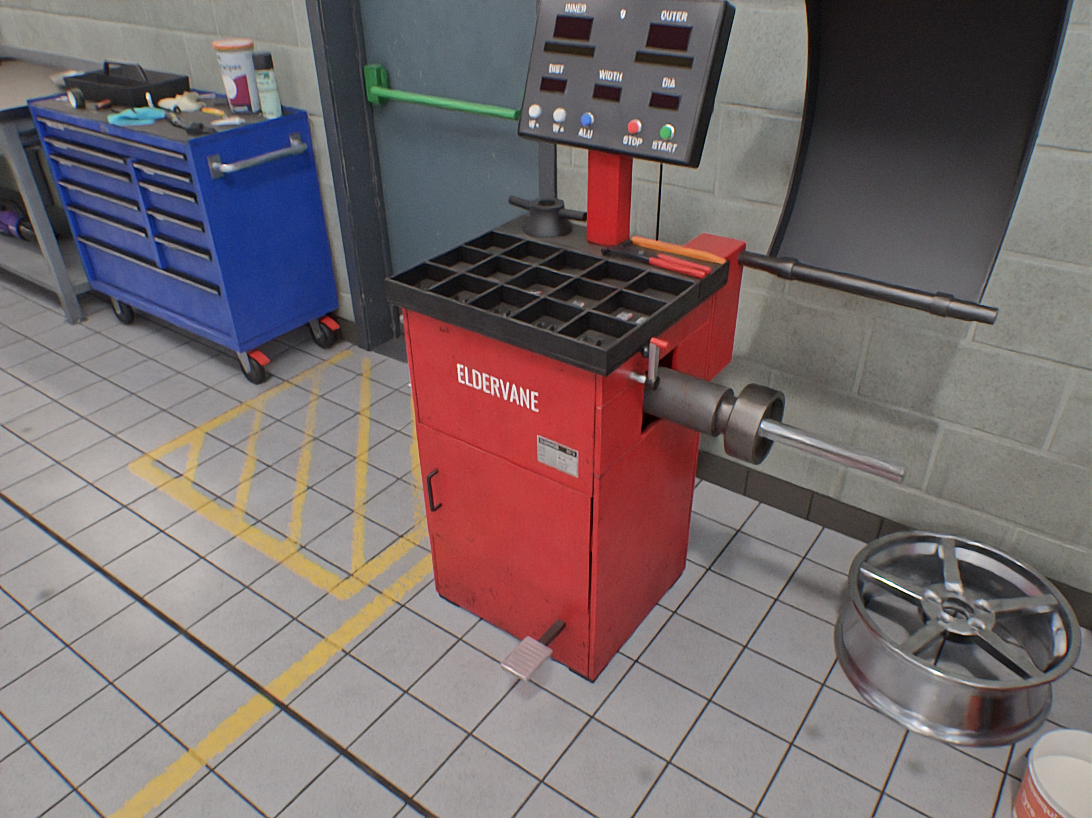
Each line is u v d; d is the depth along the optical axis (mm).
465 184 2831
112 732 1845
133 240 3101
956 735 1797
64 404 3014
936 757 1771
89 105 3021
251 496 2550
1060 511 1977
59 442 2809
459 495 1896
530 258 1864
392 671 1979
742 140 2024
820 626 2084
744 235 2137
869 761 1765
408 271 1719
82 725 1861
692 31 1532
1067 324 1782
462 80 2637
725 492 2542
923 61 1588
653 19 1571
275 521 2449
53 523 2452
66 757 1793
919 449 2120
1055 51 1396
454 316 1602
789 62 1876
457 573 2064
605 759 1775
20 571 2282
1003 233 1593
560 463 1644
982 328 1891
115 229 3146
